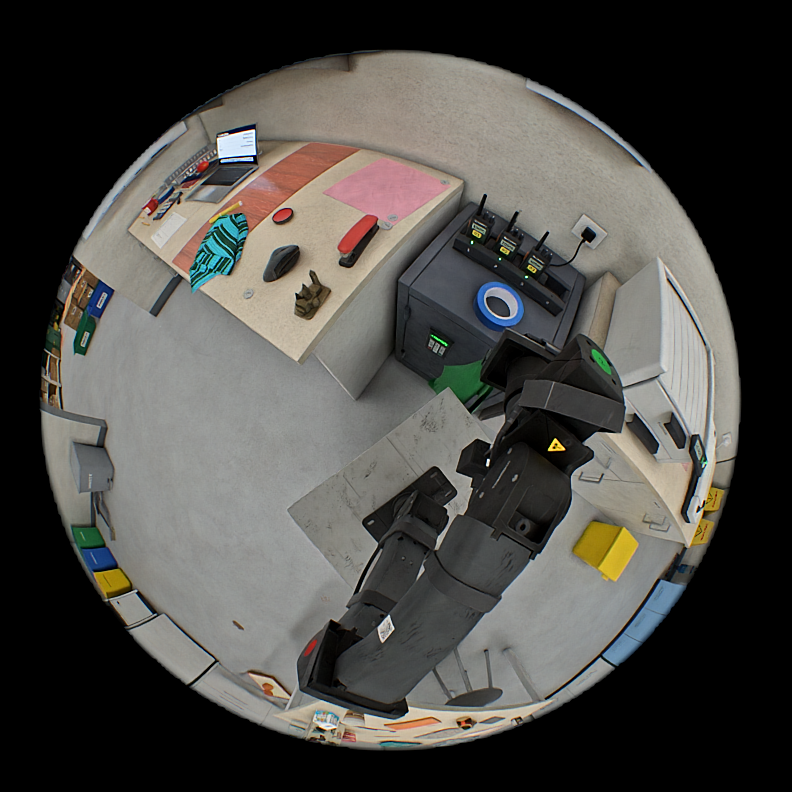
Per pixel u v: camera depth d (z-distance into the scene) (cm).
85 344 129.3
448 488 50.9
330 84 32.7
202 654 85.0
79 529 68.7
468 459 29.5
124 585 87.5
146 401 125.7
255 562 111.9
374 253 55.8
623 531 83.2
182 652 68.4
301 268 55.4
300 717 33.2
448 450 53.0
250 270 55.8
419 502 38.2
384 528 49.7
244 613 105.6
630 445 46.4
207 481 118.5
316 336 52.9
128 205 52.5
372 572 29.3
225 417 123.8
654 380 30.1
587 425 17.4
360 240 53.2
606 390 15.1
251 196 60.9
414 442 53.3
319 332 53.0
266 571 111.2
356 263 55.4
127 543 108.4
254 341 129.8
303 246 56.5
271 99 39.3
